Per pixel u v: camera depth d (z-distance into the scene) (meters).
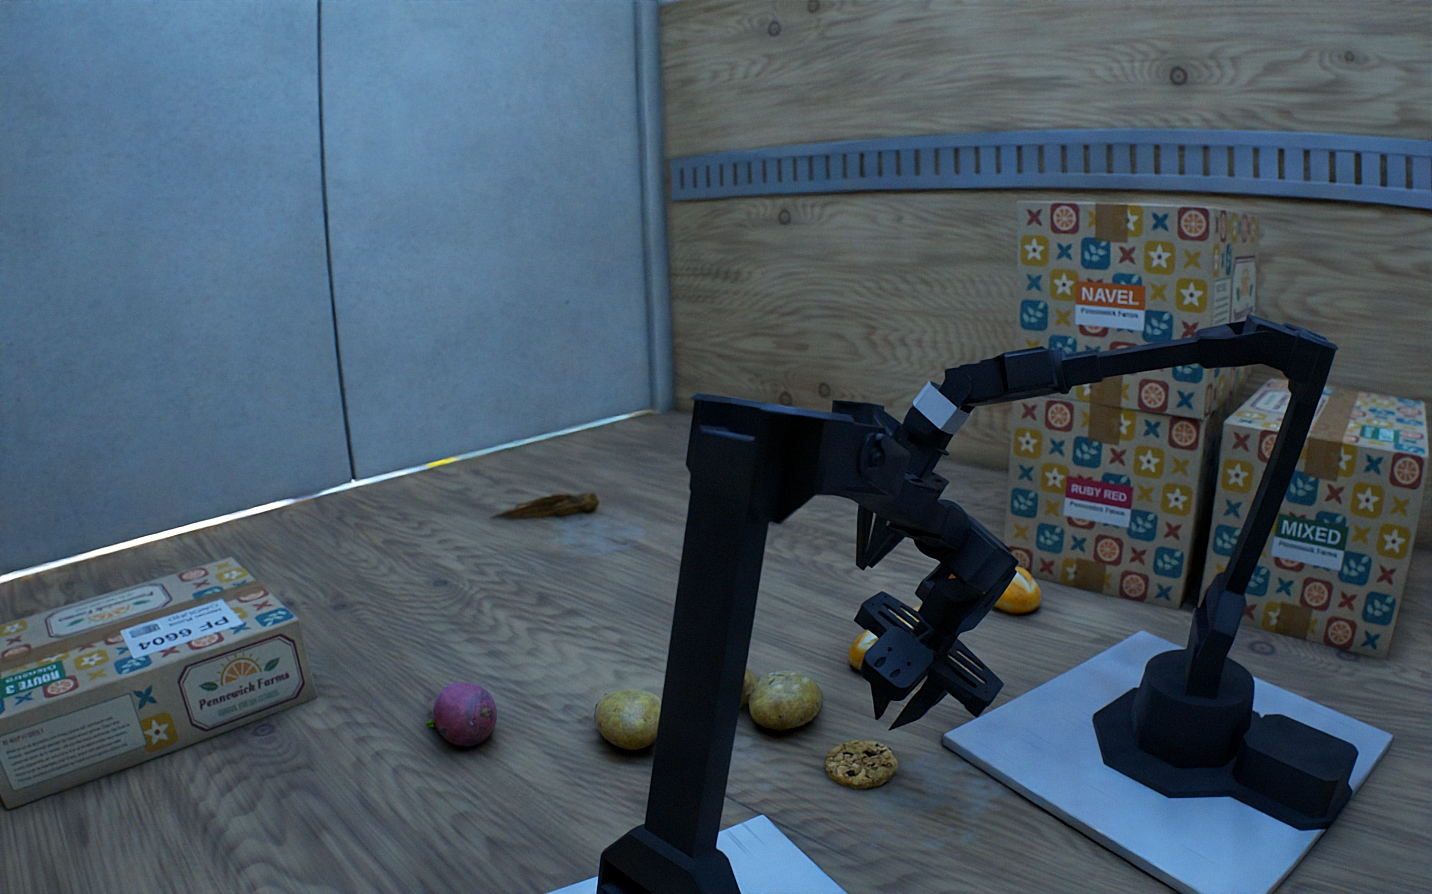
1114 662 0.968
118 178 1.370
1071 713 0.872
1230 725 0.711
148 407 1.496
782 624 1.175
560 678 1.047
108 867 0.635
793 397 2.218
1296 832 0.615
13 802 0.689
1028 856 0.679
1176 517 1.093
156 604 0.984
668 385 2.521
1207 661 0.714
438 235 1.935
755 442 0.427
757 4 2.012
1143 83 1.420
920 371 1.935
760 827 0.734
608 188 2.282
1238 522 1.031
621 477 1.900
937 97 1.742
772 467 0.433
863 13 1.813
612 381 2.402
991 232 1.733
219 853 0.684
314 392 1.770
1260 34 1.230
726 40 2.109
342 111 1.698
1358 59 1.112
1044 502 1.234
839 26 1.866
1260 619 1.024
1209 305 0.998
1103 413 1.142
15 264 1.246
